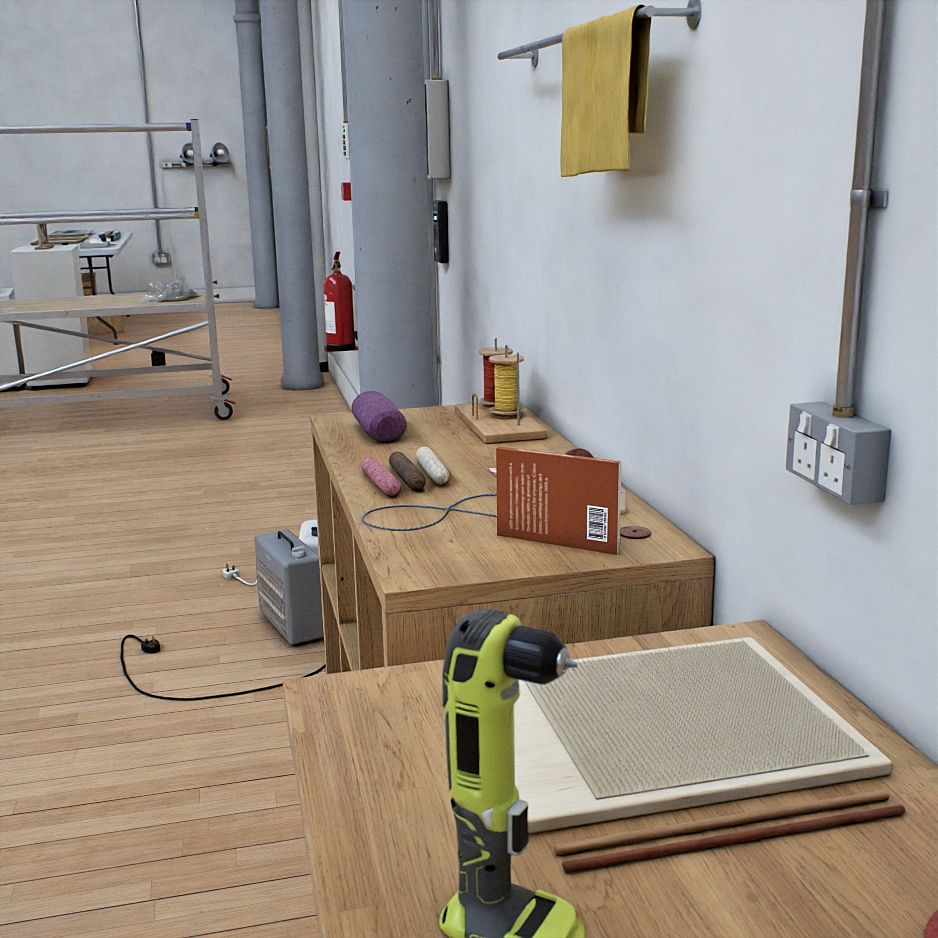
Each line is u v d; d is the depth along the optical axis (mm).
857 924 949
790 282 1410
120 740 2766
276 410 6195
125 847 2342
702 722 1244
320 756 1227
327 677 1409
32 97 9680
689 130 1662
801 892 991
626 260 1956
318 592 3244
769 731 1222
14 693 3017
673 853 1045
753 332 1518
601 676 1355
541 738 1221
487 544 1763
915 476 1188
